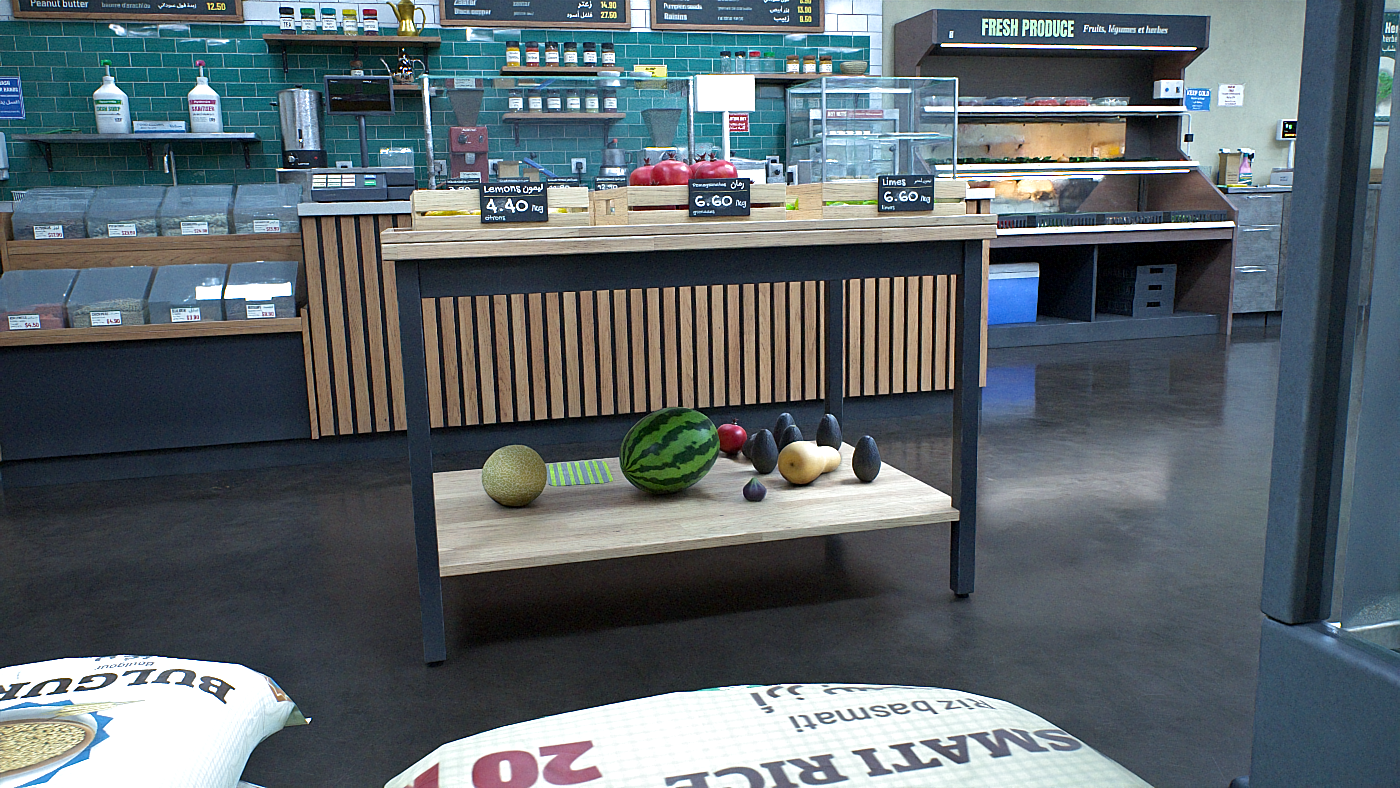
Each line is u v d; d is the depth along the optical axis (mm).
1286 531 768
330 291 3583
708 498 2383
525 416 3828
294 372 3612
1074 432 3887
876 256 2099
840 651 2025
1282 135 7264
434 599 1975
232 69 5608
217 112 5439
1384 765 702
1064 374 5194
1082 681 1872
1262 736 805
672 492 2411
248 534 2885
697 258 2005
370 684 1935
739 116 6355
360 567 2587
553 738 445
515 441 3877
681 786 406
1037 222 6428
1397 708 690
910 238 2079
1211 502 2949
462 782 413
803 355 4087
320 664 2028
